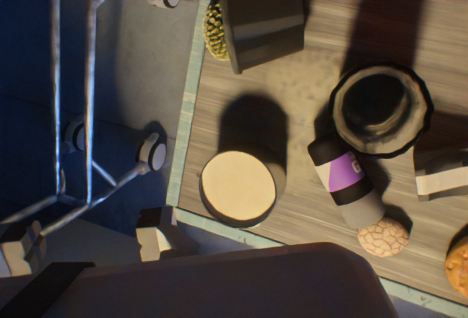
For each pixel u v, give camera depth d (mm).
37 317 91
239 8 363
